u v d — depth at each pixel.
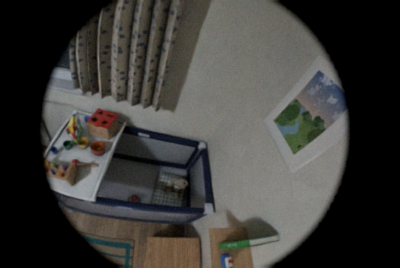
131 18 0.525
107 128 0.875
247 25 0.672
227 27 0.682
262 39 0.723
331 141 0.367
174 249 0.910
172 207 0.843
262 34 0.703
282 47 0.667
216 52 0.780
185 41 0.731
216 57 0.802
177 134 1.294
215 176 1.073
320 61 0.433
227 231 0.592
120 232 1.167
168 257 0.860
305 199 0.418
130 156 1.463
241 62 0.826
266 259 0.468
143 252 1.123
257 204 0.619
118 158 1.464
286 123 0.552
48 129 1.169
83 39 0.545
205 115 1.134
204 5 0.604
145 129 1.229
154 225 1.324
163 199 1.277
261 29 0.684
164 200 1.273
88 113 1.016
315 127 0.429
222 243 0.522
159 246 0.891
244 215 0.678
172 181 1.285
